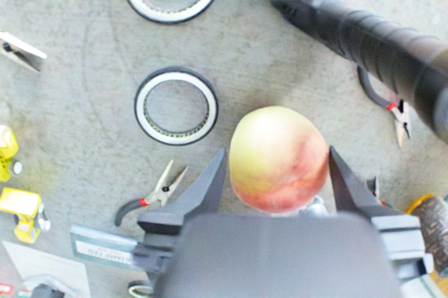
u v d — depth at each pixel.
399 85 0.085
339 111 0.219
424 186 0.302
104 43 0.167
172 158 0.234
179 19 0.155
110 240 0.280
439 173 0.290
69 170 0.232
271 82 0.198
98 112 0.200
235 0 0.159
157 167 0.239
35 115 0.193
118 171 0.238
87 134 0.211
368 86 0.195
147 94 0.188
